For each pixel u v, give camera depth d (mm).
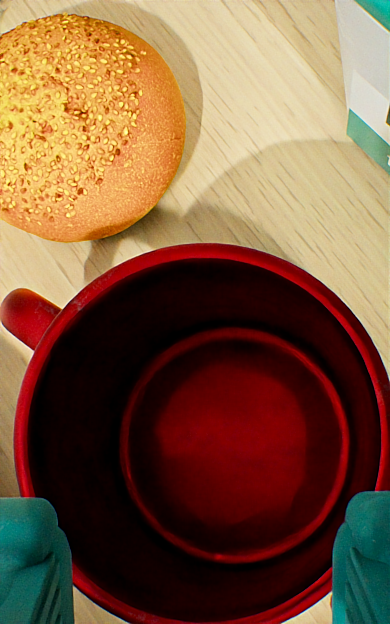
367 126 273
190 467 295
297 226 307
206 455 295
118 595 218
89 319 235
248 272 229
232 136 315
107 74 288
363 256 302
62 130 286
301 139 311
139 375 303
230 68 319
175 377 301
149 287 239
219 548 292
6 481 307
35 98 288
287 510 289
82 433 266
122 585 224
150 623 215
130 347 279
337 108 311
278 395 295
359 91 257
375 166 306
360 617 157
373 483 214
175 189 315
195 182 314
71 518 235
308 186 308
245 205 310
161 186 300
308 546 282
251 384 297
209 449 295
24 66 290
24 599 151
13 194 293
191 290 252
